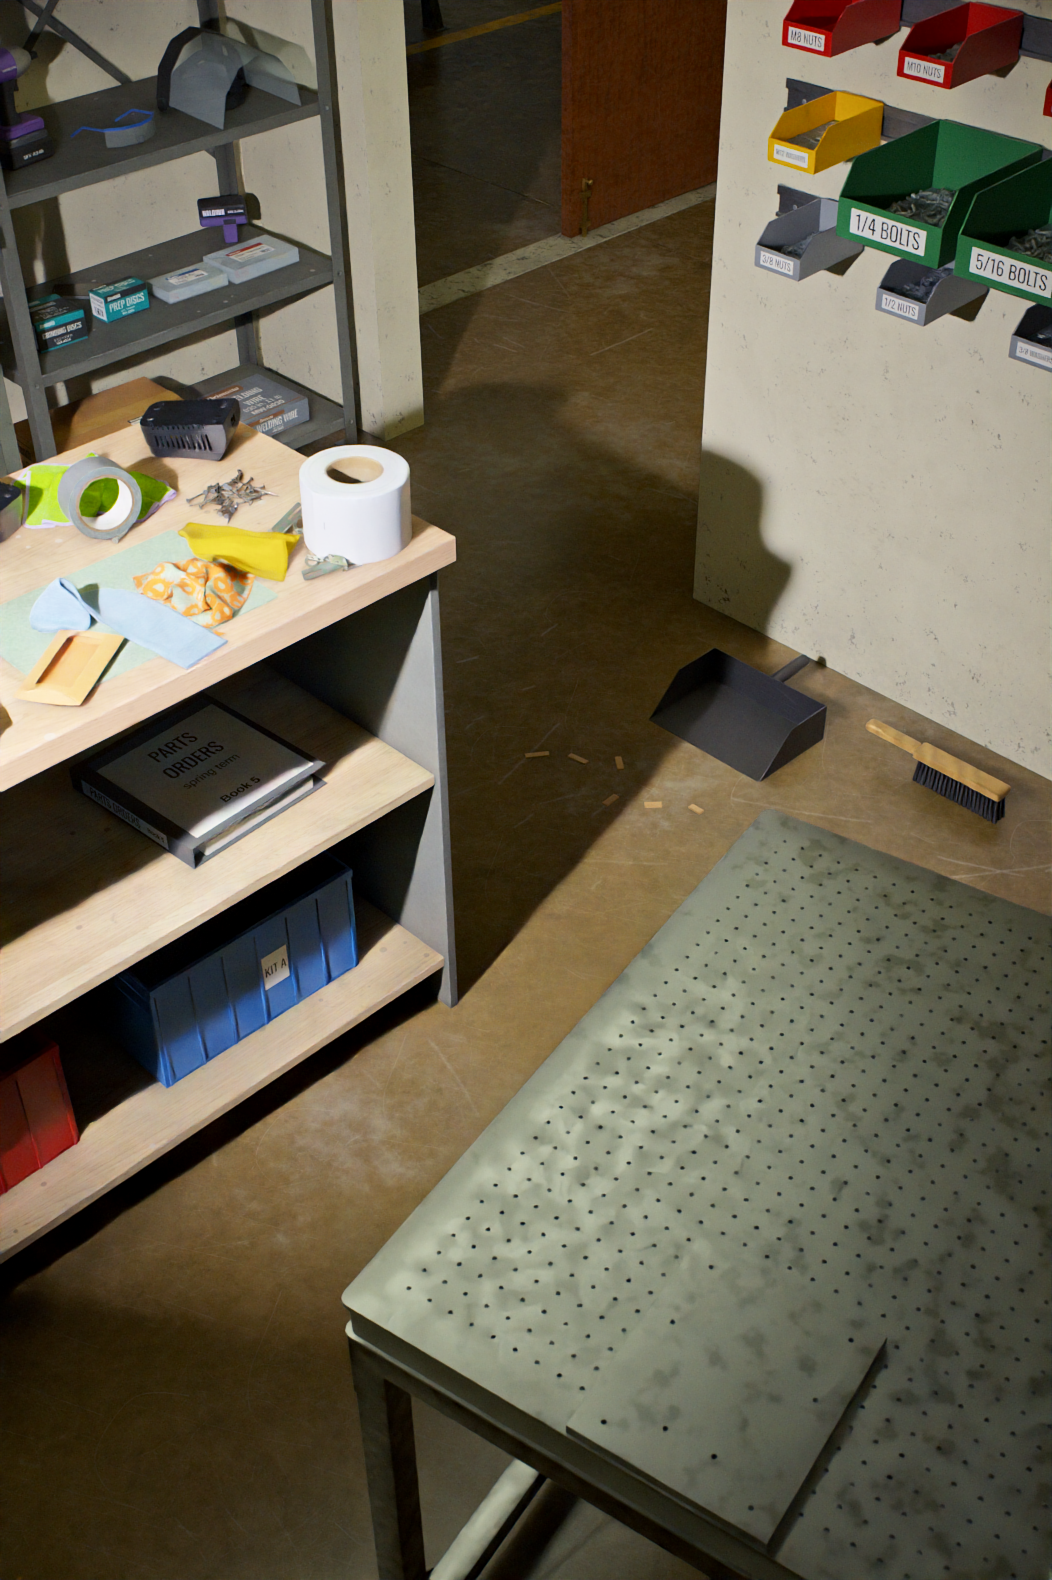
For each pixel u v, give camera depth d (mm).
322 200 4507
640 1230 1789
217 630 2360
